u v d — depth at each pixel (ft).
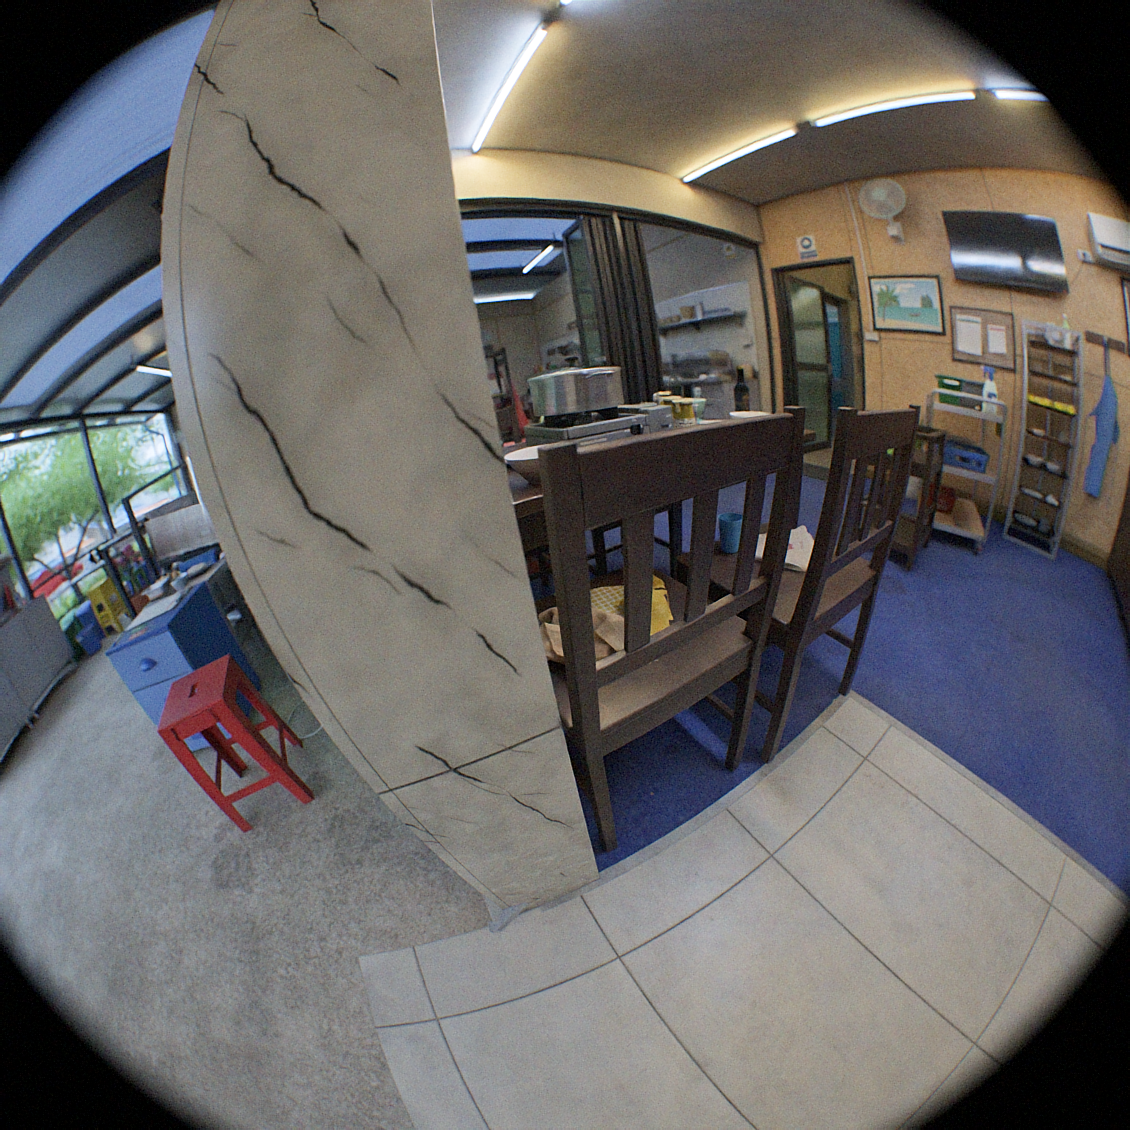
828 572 1.981
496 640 1.041
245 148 0.292
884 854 1.577
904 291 5.328
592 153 5.485
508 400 11.076
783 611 2.349
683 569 3.240
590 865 1.954
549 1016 1.206
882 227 4.777
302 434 0.659
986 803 1.363
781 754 2.751
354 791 3.018
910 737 2.343
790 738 2.869
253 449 0.619
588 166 5.790
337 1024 0.941
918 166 2.577
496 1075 0.777
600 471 1.130
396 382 0.708
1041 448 3.480
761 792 2.492
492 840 1.413
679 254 11.623
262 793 2.883
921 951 0.742
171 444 16.660
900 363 6.495
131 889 1.196
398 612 0.892
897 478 2.110
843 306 11.598
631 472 1.183
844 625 3.988
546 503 1.147
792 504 1.697
